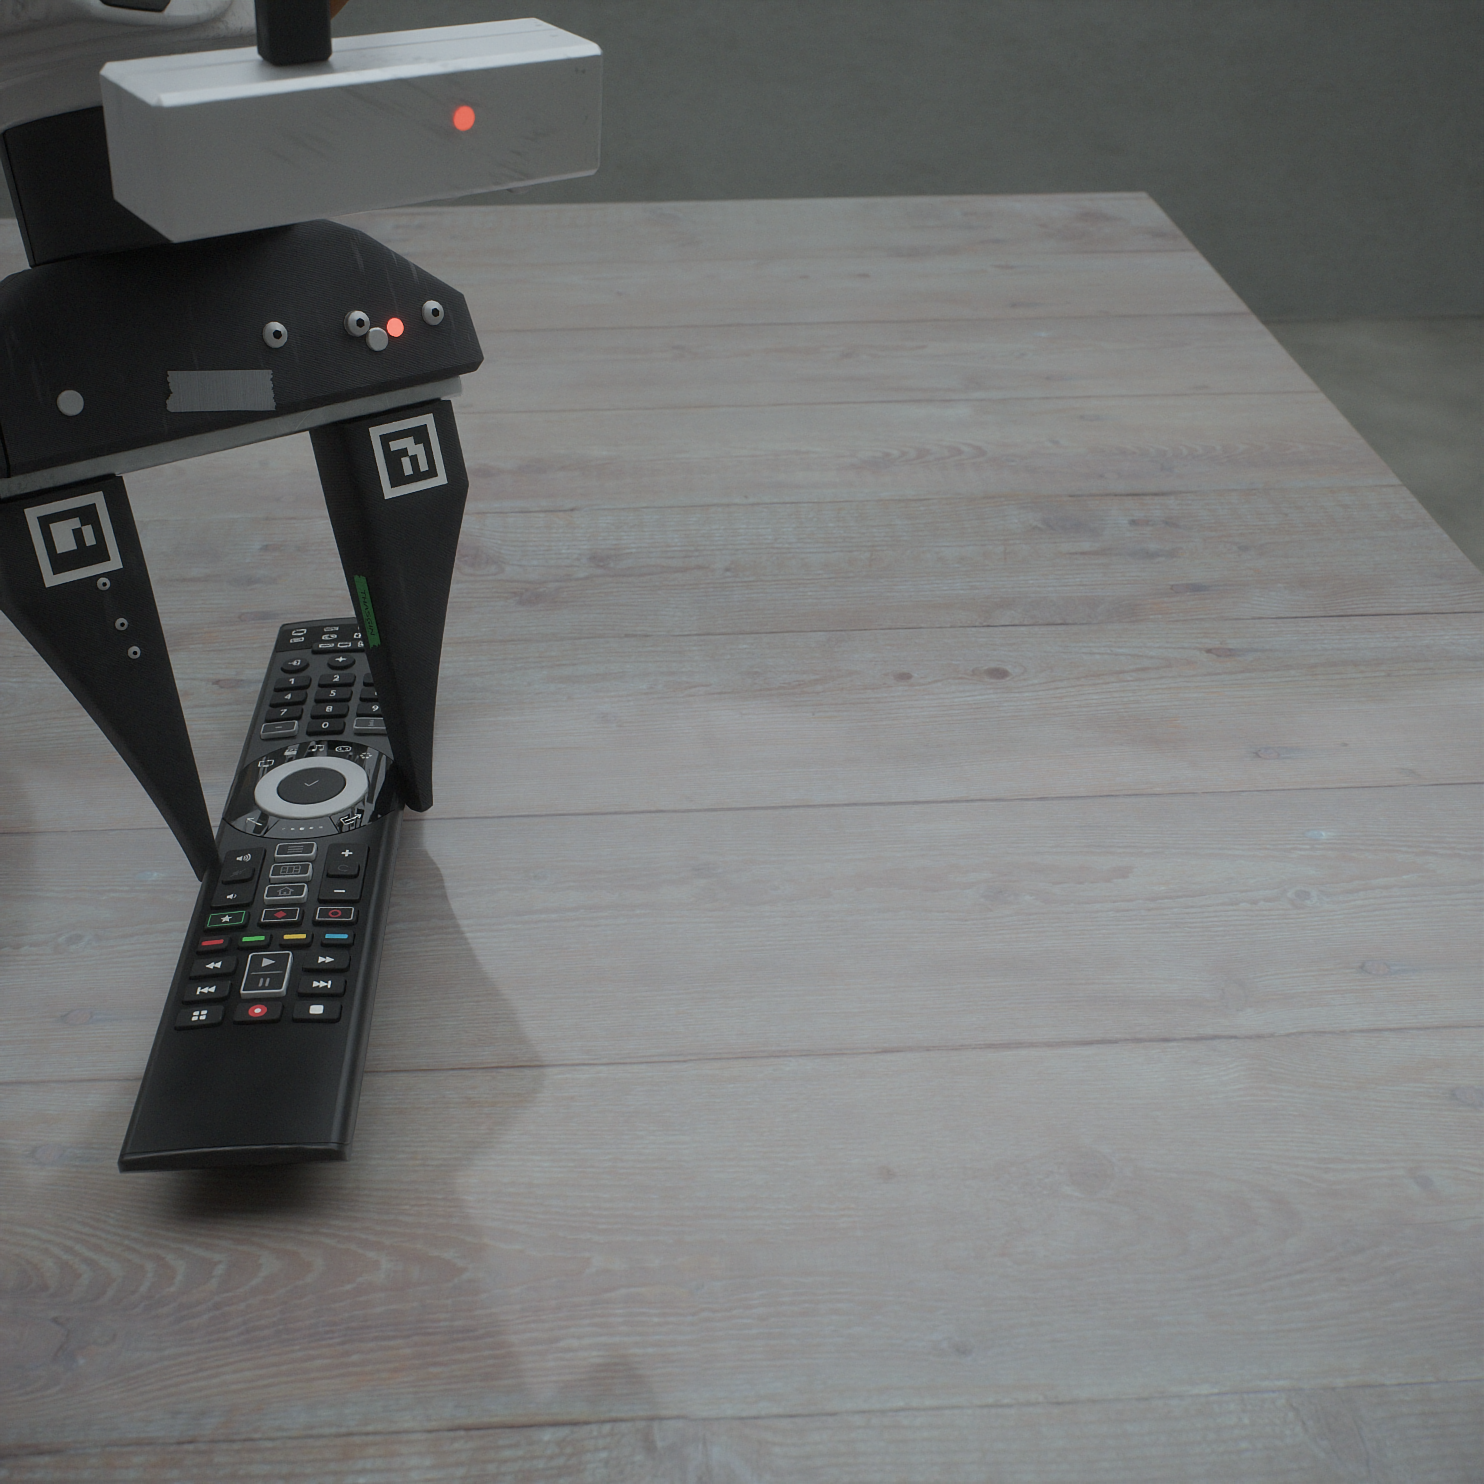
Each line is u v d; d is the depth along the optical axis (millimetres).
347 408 458
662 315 859
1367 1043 418
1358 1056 414
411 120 329
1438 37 2896
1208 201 3011
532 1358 344
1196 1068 412
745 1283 360
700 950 450
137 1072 413
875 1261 364
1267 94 2926
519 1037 423
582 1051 418
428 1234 371
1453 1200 376
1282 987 435
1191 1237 369
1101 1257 364
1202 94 2919
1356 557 633
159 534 658
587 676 566
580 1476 322
